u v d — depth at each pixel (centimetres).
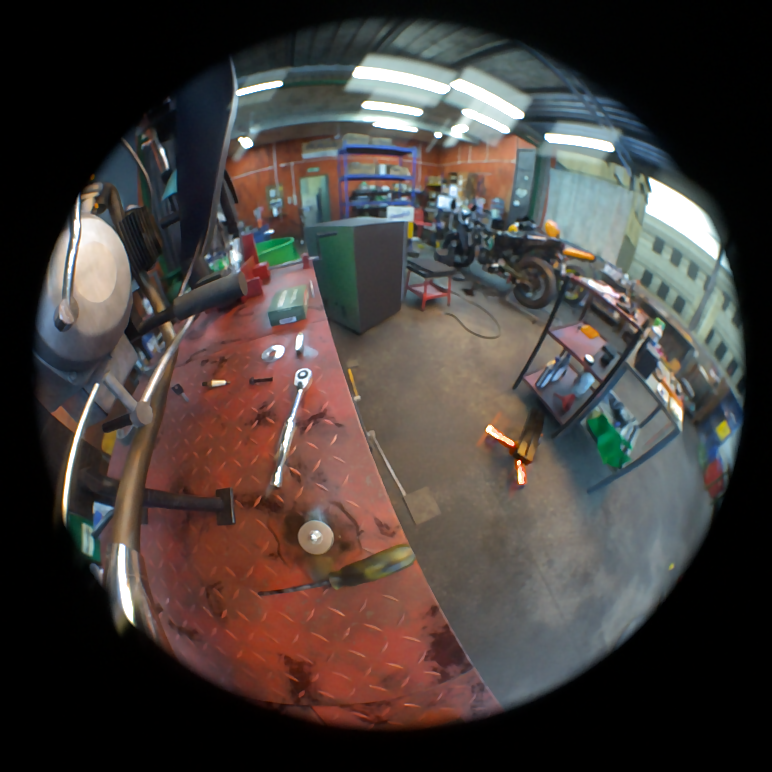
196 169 15.0
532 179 242.0
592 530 55.1
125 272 7.9
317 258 84.6
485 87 75.1
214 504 17.2
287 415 31.3
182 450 24.1
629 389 122.7
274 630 9.1
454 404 118.6
